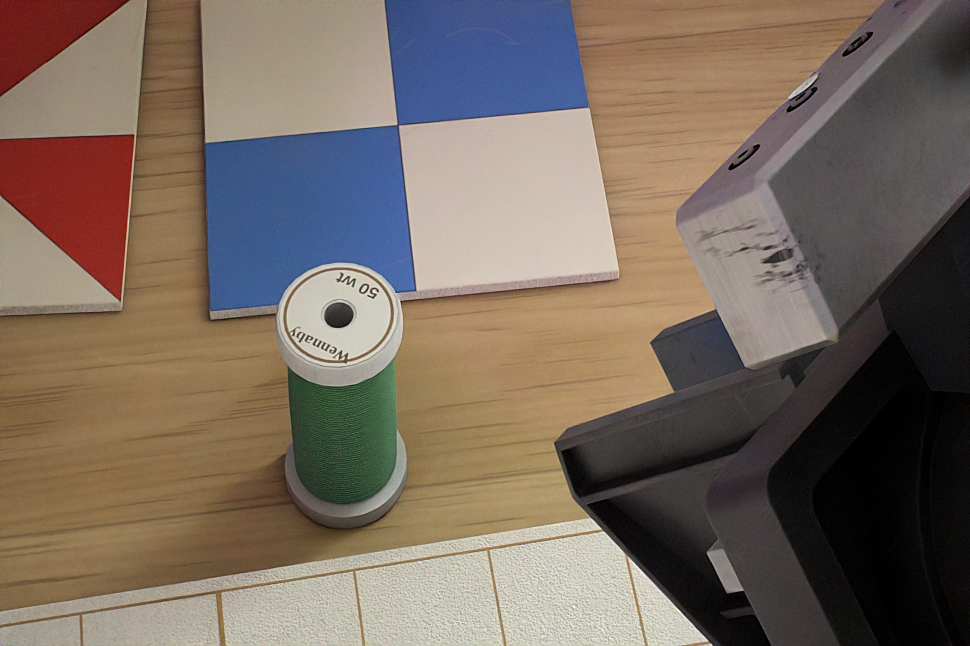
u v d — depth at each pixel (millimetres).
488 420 617
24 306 639
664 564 476
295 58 702
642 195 670
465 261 649
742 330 378
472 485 603
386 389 579
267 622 566
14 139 680
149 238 660
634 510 482
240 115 686
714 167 677
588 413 618
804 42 710
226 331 637
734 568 401
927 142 377
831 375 405
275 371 628
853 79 372
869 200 369
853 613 390
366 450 584
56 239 655
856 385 397
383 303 577
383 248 652
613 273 647
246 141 679
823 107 368
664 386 624
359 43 706
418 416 618
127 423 617
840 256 364
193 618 567
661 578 474
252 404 621
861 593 409
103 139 680
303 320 573
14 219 660
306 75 697
